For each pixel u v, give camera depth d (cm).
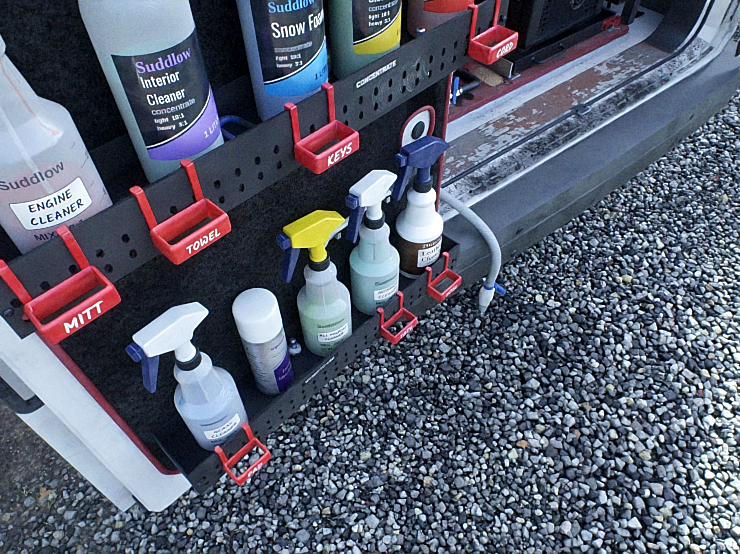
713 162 284.0
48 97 48.7
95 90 51.4
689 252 246.1
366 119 66.5
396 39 65.3
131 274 66.3
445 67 73.0
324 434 190.7
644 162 195.0
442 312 224.3
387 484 180.9
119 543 169.0
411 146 89.2
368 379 204.6
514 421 192.6
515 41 75.0
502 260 169.5
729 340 213.4
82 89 50.5
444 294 107.2
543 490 177.5
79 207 46.2
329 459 186.5
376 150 90.3
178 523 174.0
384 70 64.0
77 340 65.6
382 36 63.3
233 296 83.0
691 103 195.9
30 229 45.2
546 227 174.1
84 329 65.5
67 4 45.9
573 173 171.3
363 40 63.2
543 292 230.9
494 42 78.8
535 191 166.2
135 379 76.7
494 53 72.5
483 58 73.2
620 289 230.8
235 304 80.5
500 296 229.4
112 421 78.6
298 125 58.0
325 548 167.4
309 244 79.9
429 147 90.0
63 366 66.7
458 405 197.9
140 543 168.8
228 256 77.4
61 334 45.3
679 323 218.6
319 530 171.2
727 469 181.5
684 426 191.2
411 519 172.0
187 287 74.7
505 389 202.3
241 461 185.6
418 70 69.0
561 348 212.2
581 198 176.9
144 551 167.8
